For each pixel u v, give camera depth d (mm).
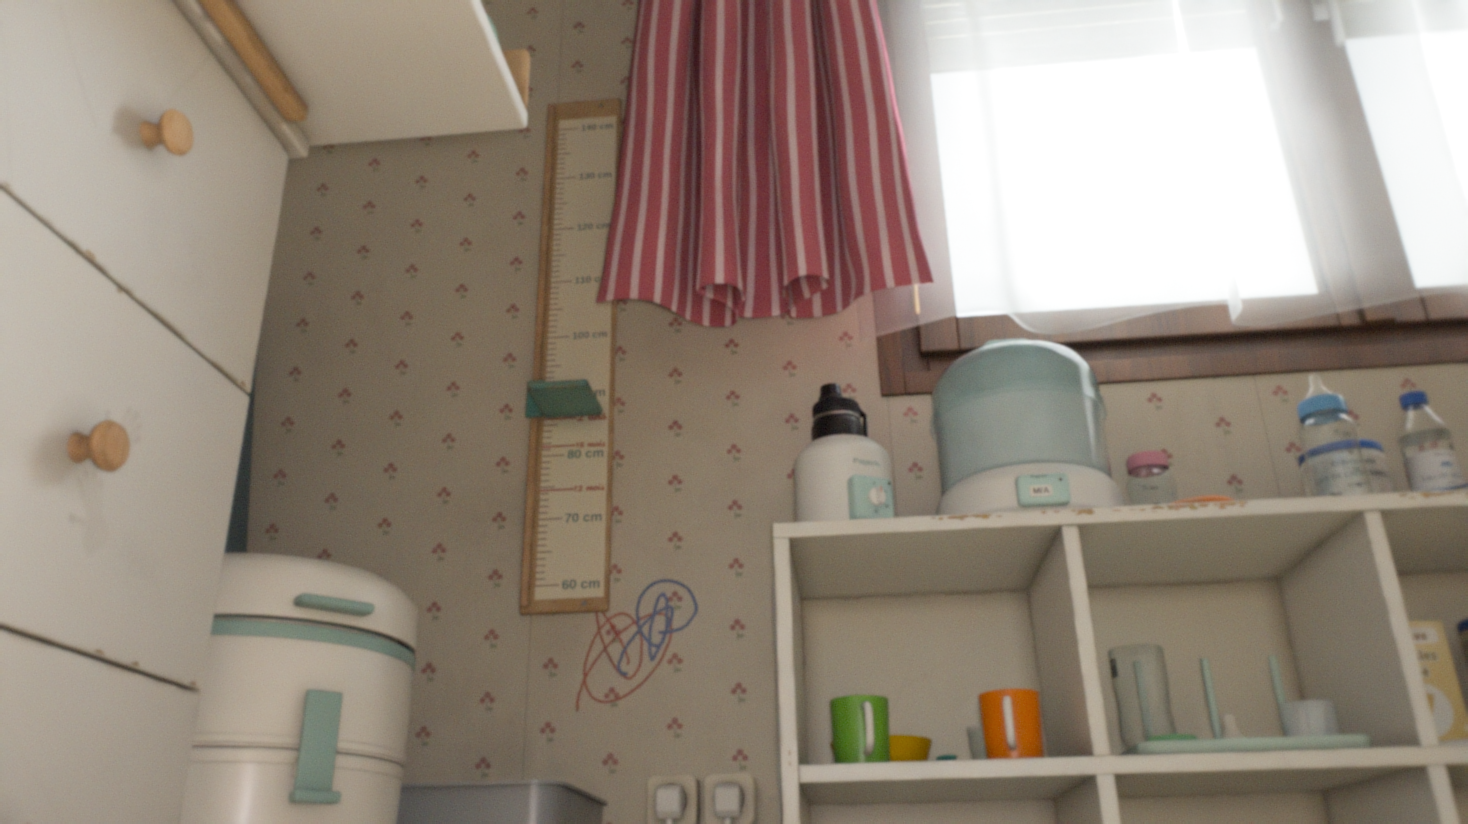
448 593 1670
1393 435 1614
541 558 1662
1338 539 1337
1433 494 1265
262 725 979
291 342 1869
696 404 1748
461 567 1684
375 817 1038
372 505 1738
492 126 1130
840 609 1582
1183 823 1430
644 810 1521
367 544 1714
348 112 1107
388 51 1030
